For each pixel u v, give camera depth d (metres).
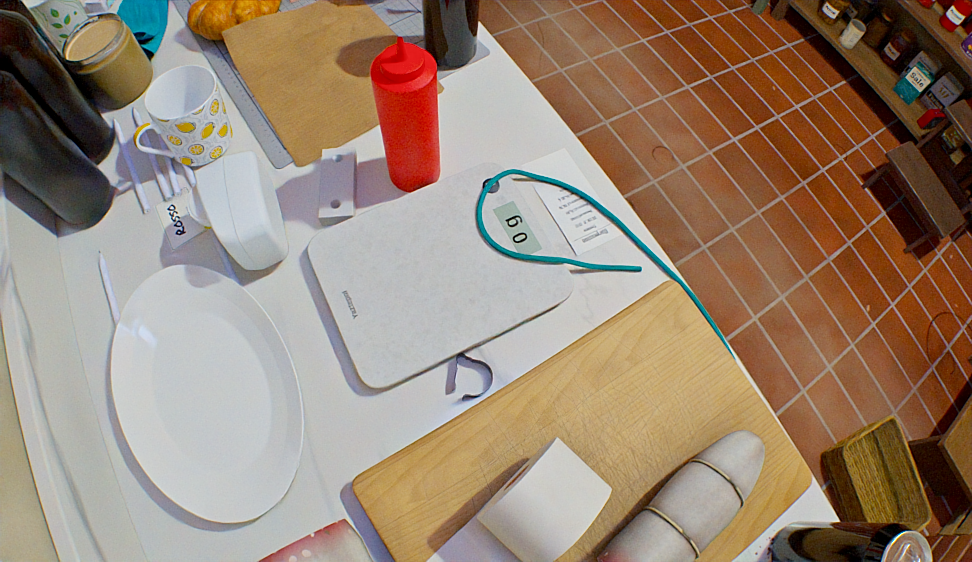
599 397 0.452
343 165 0.536
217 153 0.543
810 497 0.440
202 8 0.592
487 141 0.577
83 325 0.473
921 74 1.581
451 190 0.529
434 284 0.490
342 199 0.520
